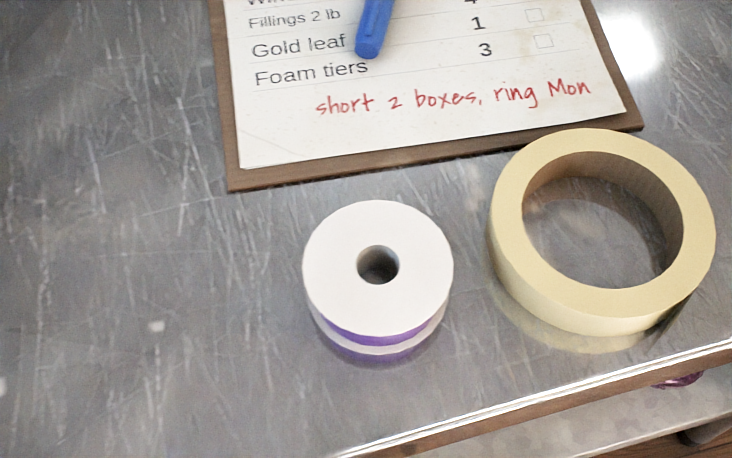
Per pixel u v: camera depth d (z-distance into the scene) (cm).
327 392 35.2
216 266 38.3
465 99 42.9
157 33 45.9
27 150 41.8
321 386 35.3
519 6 46.3
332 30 45.4
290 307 37.2
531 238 39.0
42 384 35.5
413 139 41.6
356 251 35.9
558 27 45.5
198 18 46.5
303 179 40.6
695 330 36.6
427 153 41.3
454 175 40.9
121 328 36.8
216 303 37.4
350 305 34.6
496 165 41.2
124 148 41.9
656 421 96.3
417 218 36.8
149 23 46.3
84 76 44.3
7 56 45.0
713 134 42.1
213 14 46.2
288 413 34.7
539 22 45.7
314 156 41.1
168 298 37.5
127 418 34.7
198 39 45.7
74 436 34.3
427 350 36.1
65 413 34.8
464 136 41.6
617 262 38.4
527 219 39.6
